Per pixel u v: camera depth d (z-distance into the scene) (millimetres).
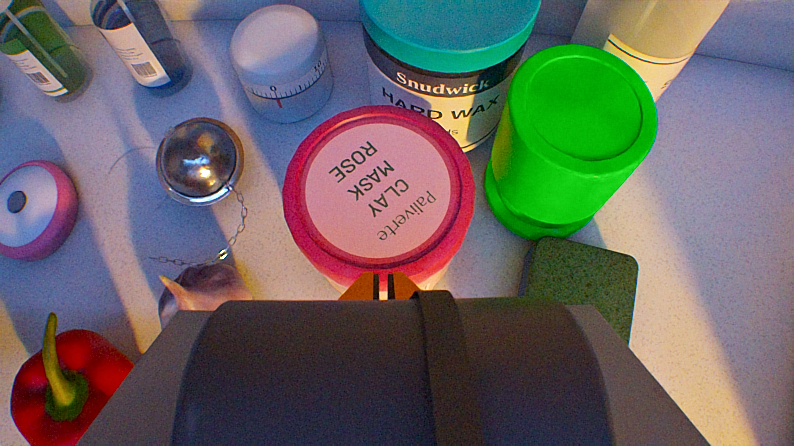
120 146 360
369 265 243
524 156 247
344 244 246
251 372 53
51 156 359
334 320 61
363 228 249
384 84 293
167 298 284
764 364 302
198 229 338
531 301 66
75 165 356
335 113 365
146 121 367
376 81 301
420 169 258
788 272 322
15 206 314
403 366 54
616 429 68
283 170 352
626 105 244
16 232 313
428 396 52
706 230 334
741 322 312
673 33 238
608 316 285
